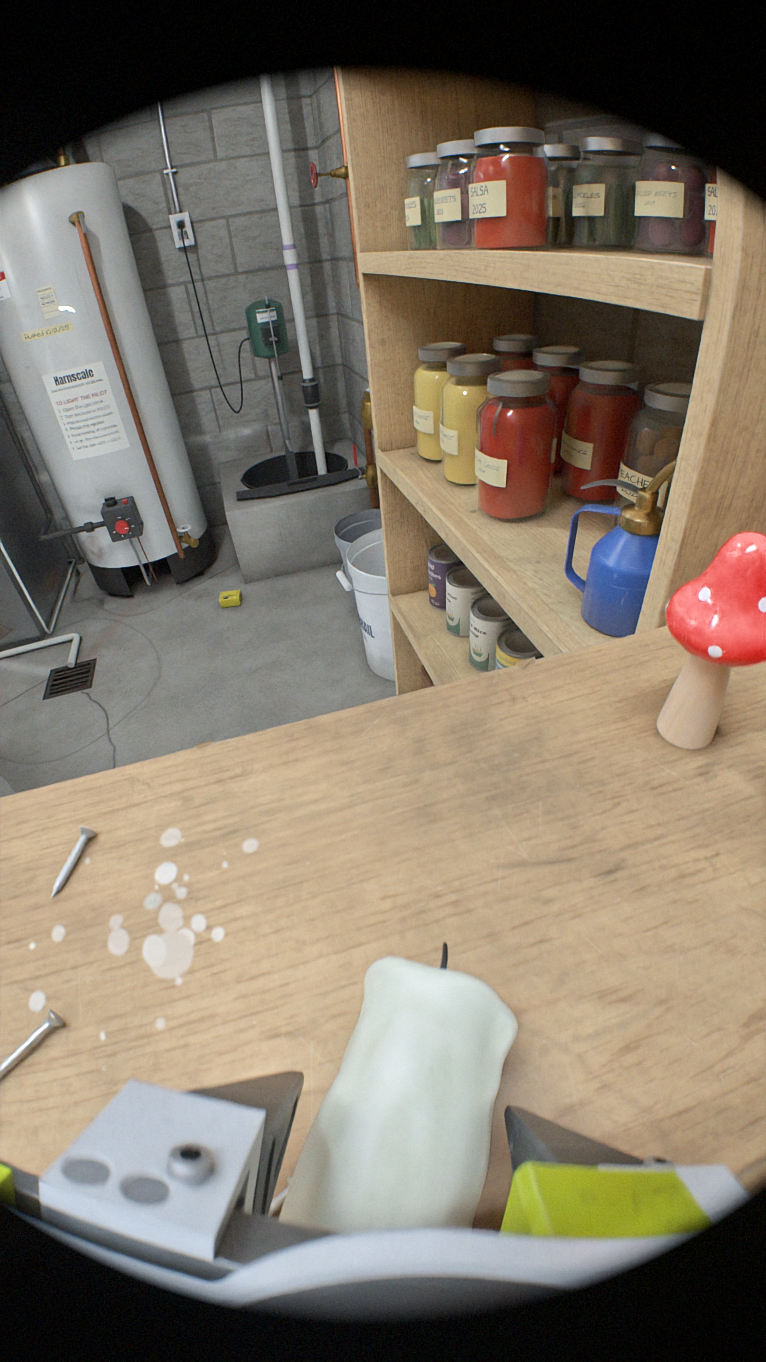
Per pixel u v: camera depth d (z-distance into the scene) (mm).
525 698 275
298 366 2243
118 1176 59
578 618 537
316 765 255
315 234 1937
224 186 1753
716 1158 130
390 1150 110
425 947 188
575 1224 50
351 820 231
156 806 246
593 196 513
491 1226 127
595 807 224
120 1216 53
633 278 282
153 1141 67
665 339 620
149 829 237
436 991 139
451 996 138
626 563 462
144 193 1695
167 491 1941
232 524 1988
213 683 1708
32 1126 151
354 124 630
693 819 214
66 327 1482
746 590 185
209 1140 70
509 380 602
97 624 2041
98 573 2089
